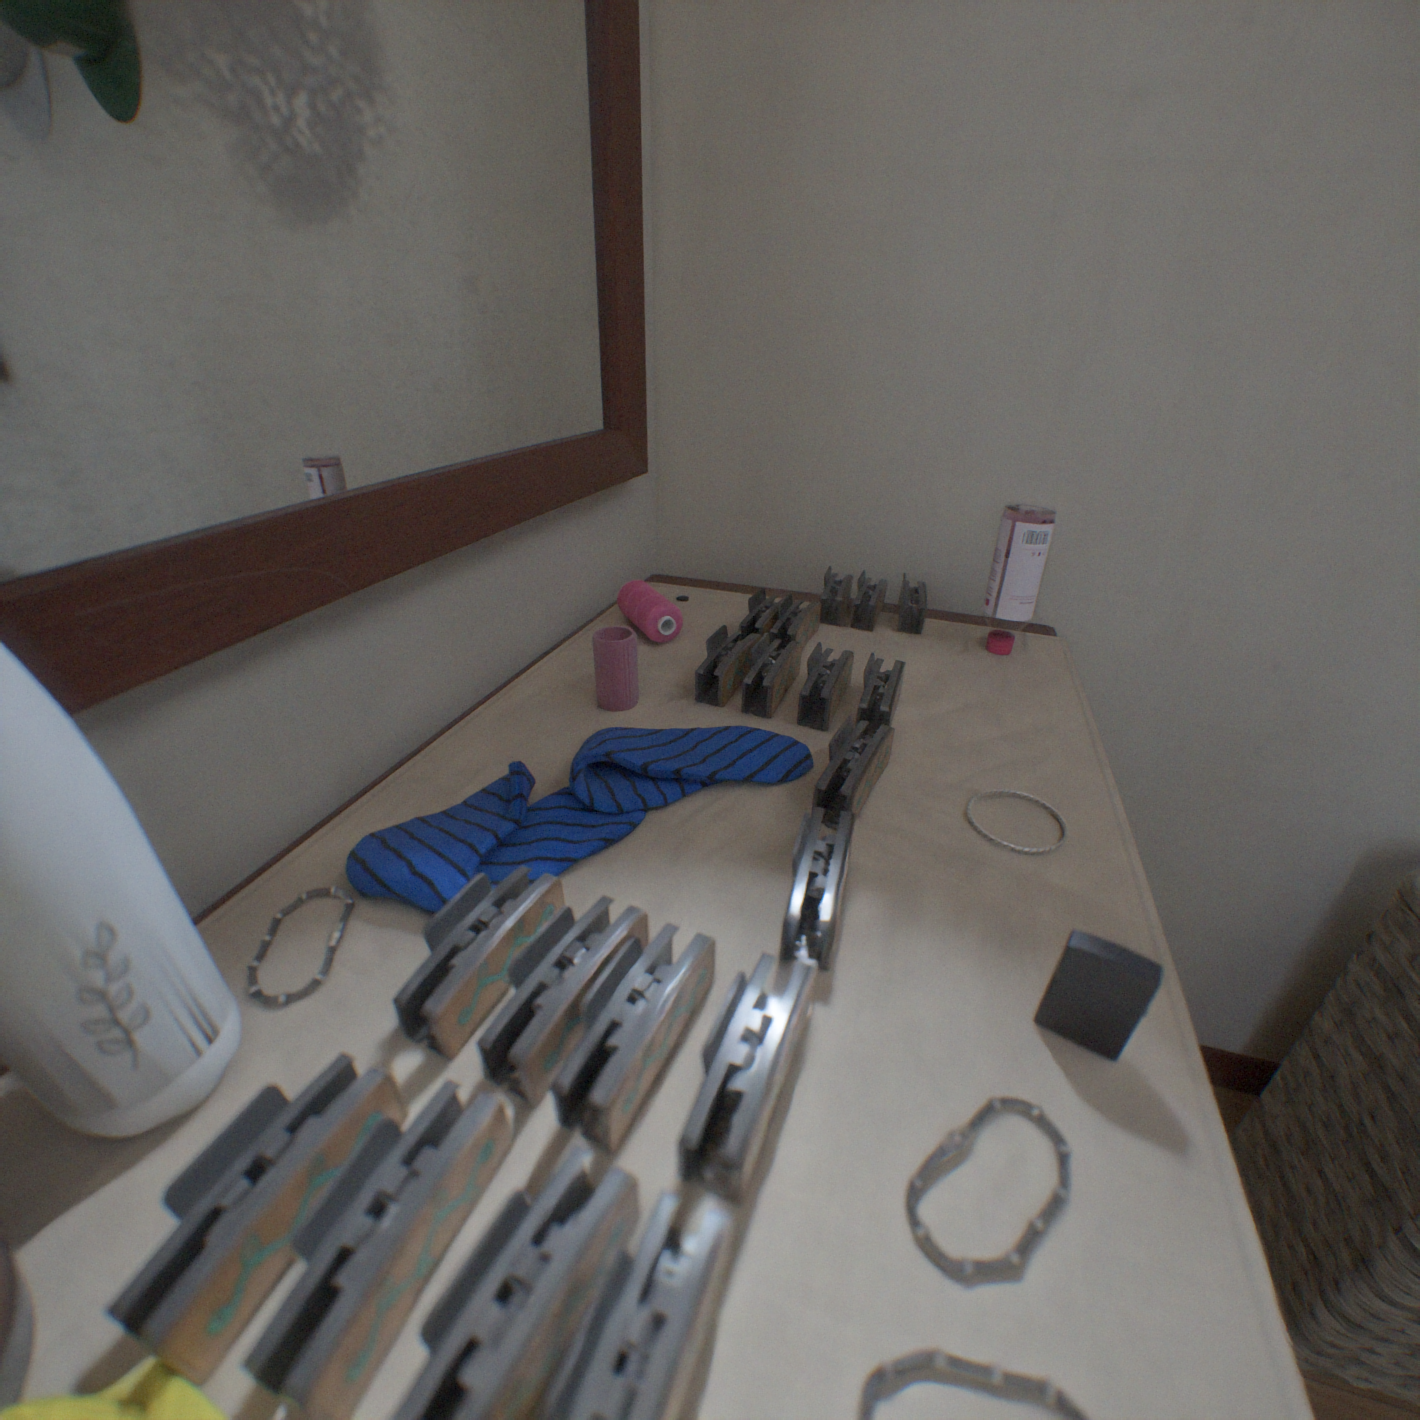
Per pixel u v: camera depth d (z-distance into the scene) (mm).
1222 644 733
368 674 458
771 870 391
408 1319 198
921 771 483
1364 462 612
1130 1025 267
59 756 192
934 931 349
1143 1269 211
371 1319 178
